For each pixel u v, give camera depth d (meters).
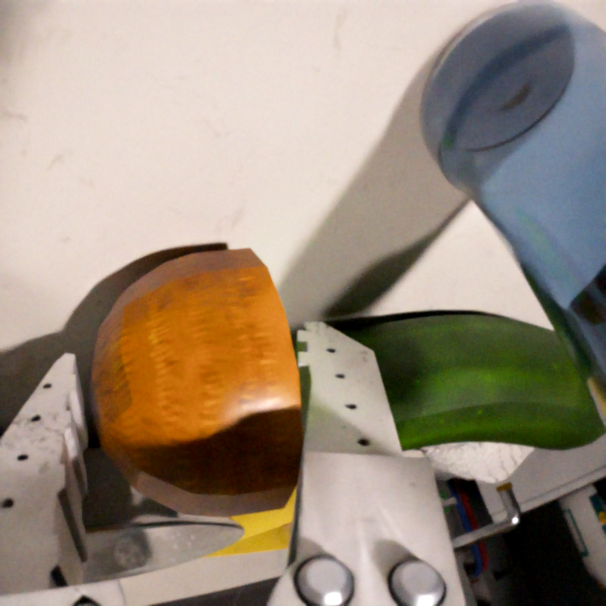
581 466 0.928
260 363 0.079
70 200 0.088
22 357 0.126
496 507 0.996
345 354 0.106
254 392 0.078
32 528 0.063
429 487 0.060
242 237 0.109
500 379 0.143
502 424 0.149
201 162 0.089
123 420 0.081
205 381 0.077
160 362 0.079
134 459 0.082
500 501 0.996
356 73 0.080
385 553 0.052
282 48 0.073
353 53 0.077
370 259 0.129
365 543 0.053
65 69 0.067
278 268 0.123
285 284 0.129
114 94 0.073
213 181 0.093
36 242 0.094
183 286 0.086
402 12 0.072
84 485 0.090
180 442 0.077
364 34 0.074
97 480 0.152
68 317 0.117
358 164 0.099
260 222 0.107
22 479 0.071
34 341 0.122
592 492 0.944
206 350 0.079
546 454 0.976
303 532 0.054
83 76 0.069
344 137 0.092
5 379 0.133
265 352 0.080
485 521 1.777
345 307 0.148
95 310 0.118
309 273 0.128
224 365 0.078
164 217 0.098
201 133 0.083
